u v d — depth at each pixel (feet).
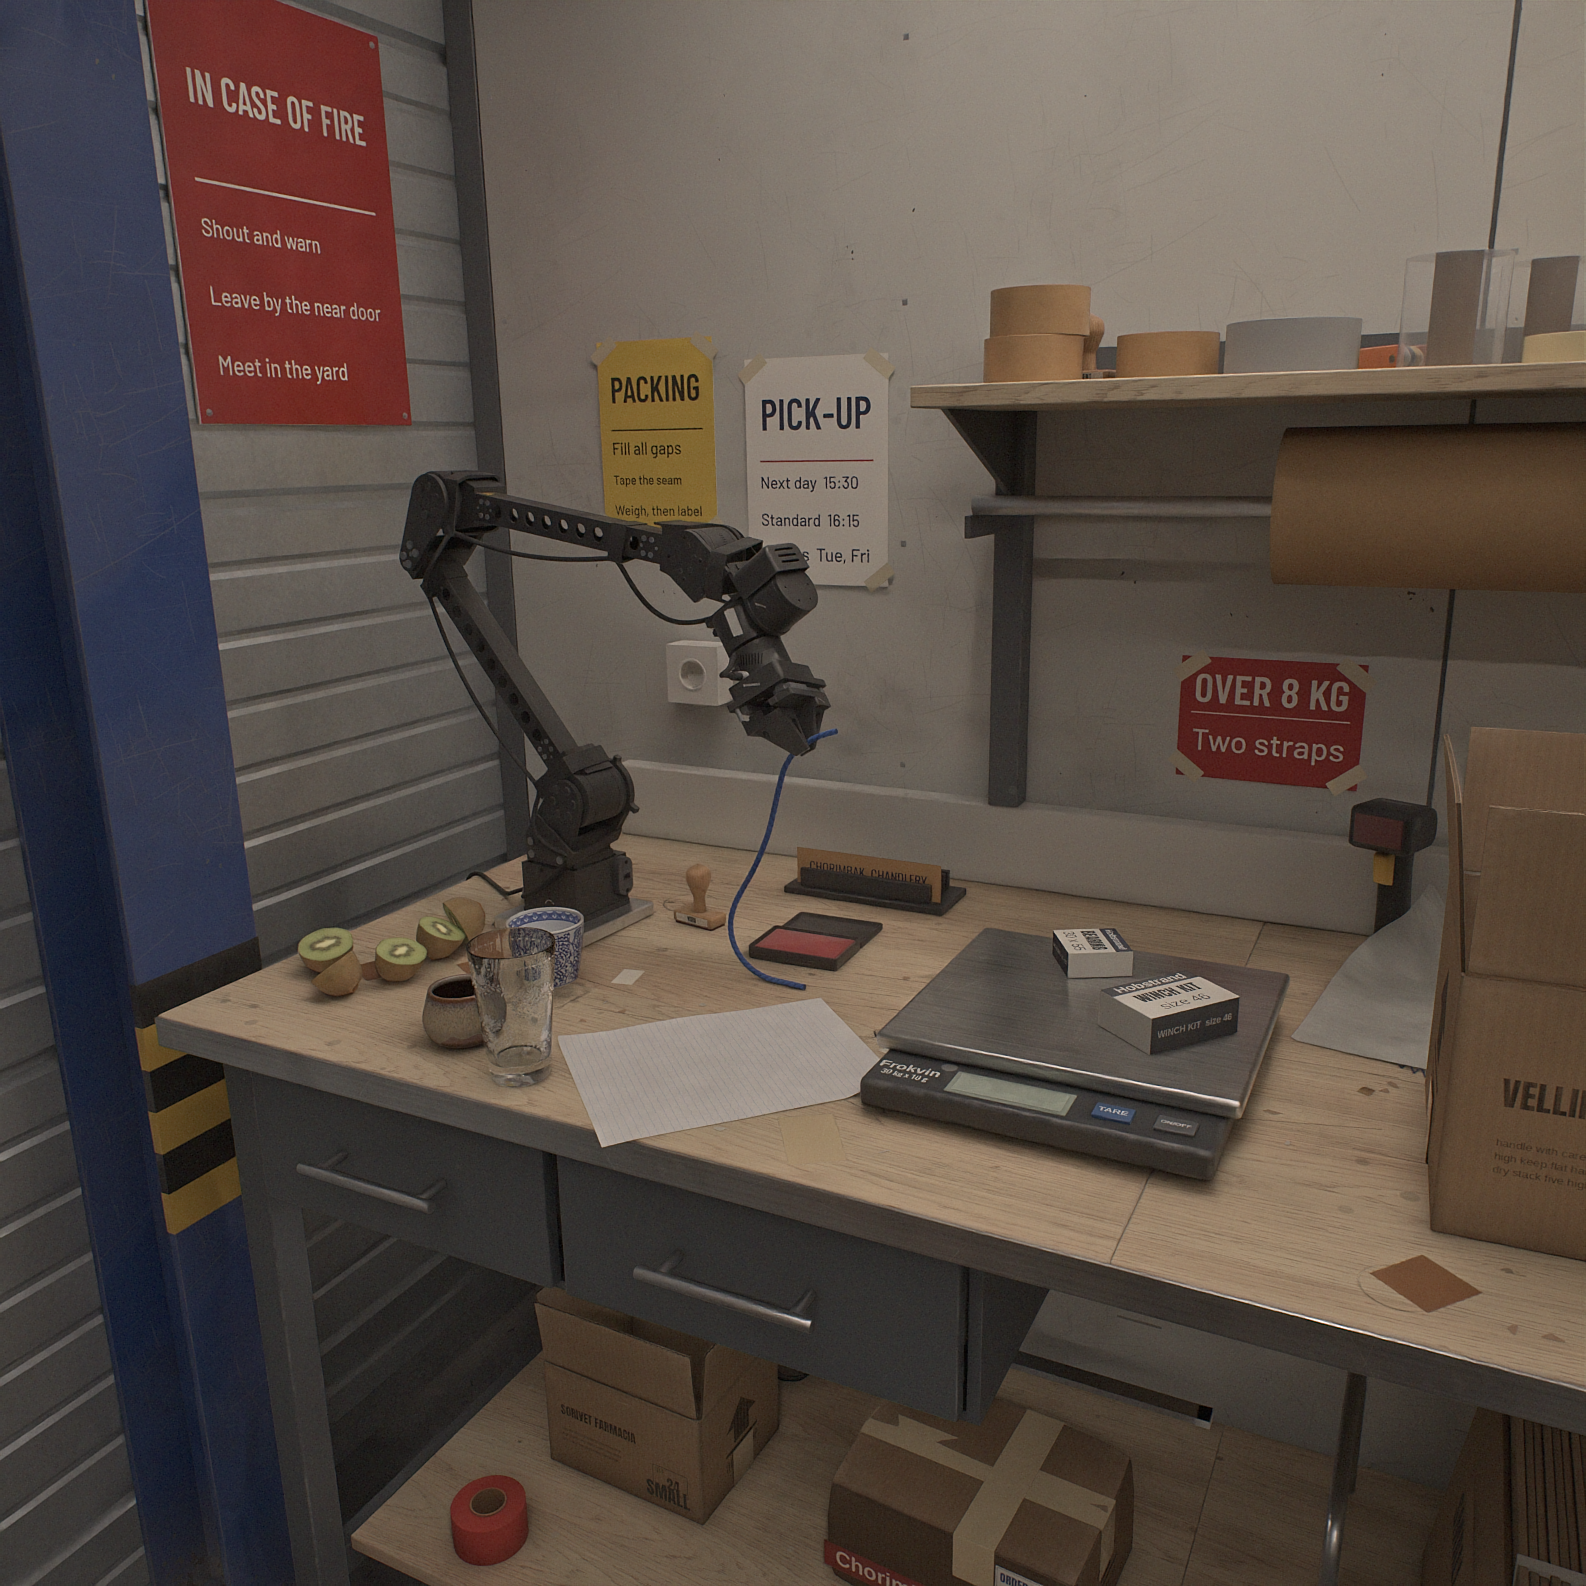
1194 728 5.316
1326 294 4.747
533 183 6.106
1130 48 4.845
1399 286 4.639
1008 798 5.551
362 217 5.781
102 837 4.877
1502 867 2.883
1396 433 4.101
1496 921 2.927
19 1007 4.765
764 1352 3.723
